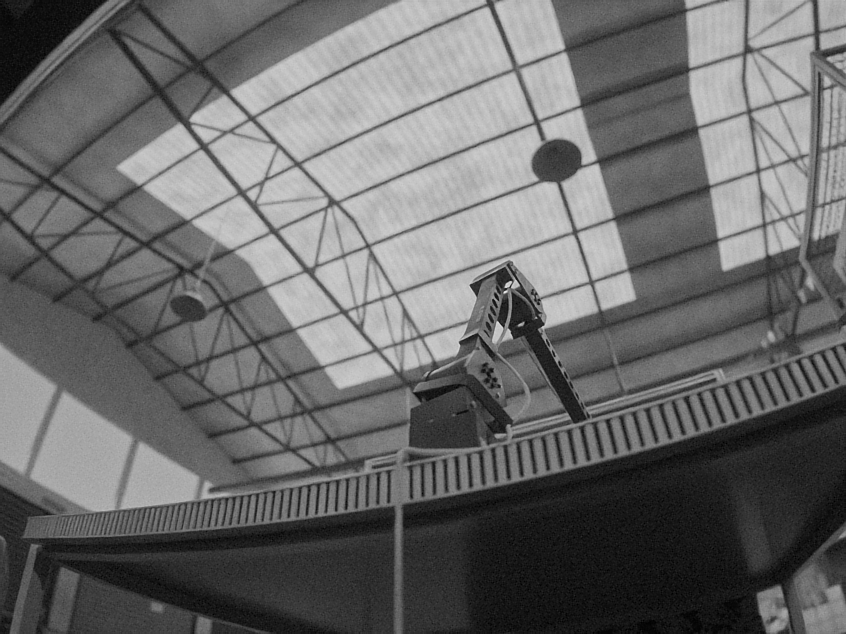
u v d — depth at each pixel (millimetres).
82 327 13804
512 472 459
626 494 463
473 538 651
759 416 388
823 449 527
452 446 551
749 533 781
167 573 863
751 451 414
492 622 1257
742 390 412
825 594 5452
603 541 704
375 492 505
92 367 13757
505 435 1936
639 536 702
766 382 405
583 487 460
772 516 719
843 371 374
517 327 1042
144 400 15325
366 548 677
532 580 870
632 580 958
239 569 793
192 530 565
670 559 847
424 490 487
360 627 1282
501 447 480
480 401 605
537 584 900
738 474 550
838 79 1175
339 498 516
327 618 1166
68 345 13136
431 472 495
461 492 465
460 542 663
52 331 12718
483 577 829
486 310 830
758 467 541
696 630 1277
